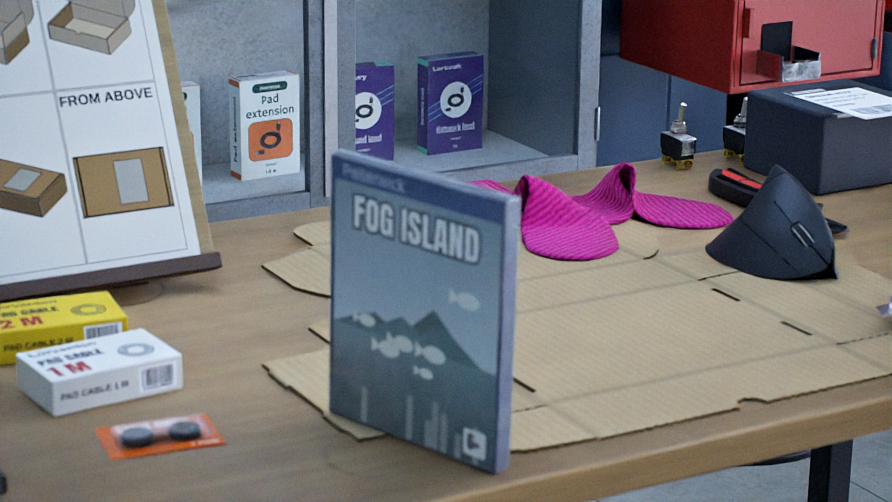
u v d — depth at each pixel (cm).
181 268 145.7
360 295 119.3
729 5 291.8
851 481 309.2
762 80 297.2
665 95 338.5
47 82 144.9
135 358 126.8
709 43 297.4
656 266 153.2
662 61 309.0
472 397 115.2
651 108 337.8
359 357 120.6
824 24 300.3
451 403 116.5
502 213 110.4
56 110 144.8
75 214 144.0
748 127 181.2
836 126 172.7
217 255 147.2
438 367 116.4
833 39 302.0
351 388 121.7
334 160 118.0
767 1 293.6
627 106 335.1
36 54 144.9
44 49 145.2
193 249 147.6
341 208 118.5
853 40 304.1
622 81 333.2
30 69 144.5
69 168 144.4
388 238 116.6
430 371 117.0
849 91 180.1
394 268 116.8
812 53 294.4
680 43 304.0
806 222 150.3
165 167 147.8
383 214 116.4
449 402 116.6
